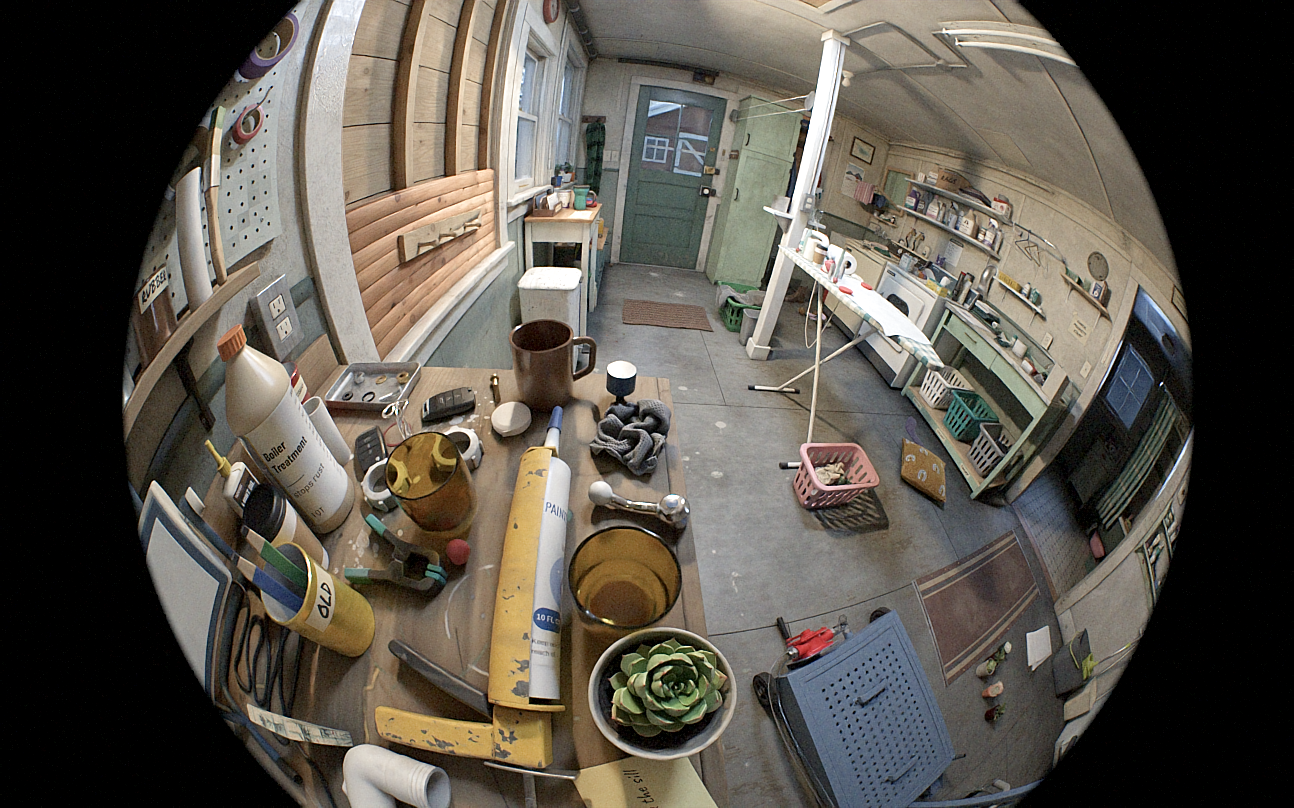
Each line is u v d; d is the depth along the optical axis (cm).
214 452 11.5
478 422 39.2
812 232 158.2
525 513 25.3
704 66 214.0
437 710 14.6
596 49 184.8
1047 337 120.1
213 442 13.2
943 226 199.9
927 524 138.7
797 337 279.5
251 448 12.8
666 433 40.2
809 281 388.1
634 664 15.5
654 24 129.7
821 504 141.5
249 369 12.1
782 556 123.4
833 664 73.9
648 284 319.5
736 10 94.1
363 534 24.2
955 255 209.1
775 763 58.9
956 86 70.0
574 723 17.1
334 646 12.7
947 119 119.0
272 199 16.4
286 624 8.4
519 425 38.4
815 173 149.3
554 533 25.5
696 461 157.7
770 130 233.6
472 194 90.8
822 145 137.3
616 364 44.1
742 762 60.3
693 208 326.2
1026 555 114.6
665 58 204.5
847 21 68.3
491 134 92.3
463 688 15.1
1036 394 108.1
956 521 140.2
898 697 60.6
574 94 210.9
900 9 36.1
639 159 285.0
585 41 149.2
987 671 61.6
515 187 140.2
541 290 151.8
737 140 256.0
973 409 194.6
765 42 131.1
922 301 196.8
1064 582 86.1
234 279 11.1
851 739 52.4
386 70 29.0
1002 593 97.6
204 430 11.4
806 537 131.1
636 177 298.0
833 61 99.8
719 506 139.8
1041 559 108.6
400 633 18.5
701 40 151.0
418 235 63.5
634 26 134.6
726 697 15.4
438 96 54.3
